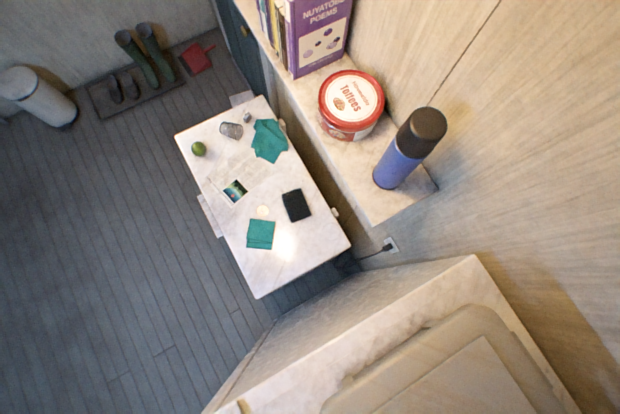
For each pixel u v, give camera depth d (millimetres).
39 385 2029
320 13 649
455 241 810
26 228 2261
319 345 631
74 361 2066
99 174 2367
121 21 2238
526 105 441
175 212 2313
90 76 2494
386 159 628
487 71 472
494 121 506
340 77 734
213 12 2543
